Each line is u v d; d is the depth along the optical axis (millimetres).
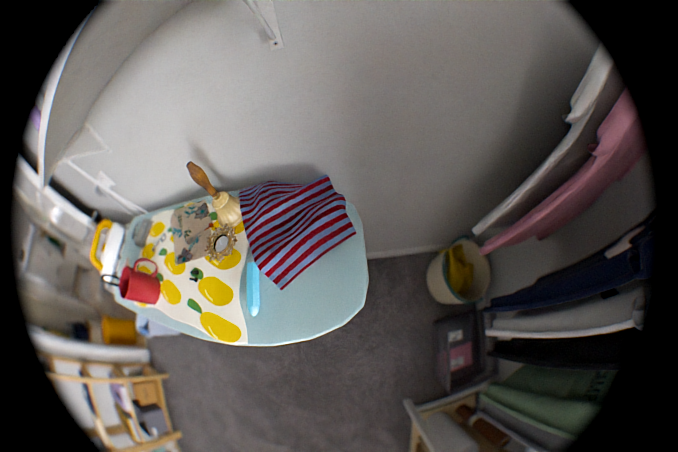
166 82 162
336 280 287
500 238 339
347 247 310
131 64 88
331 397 802
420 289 1050
